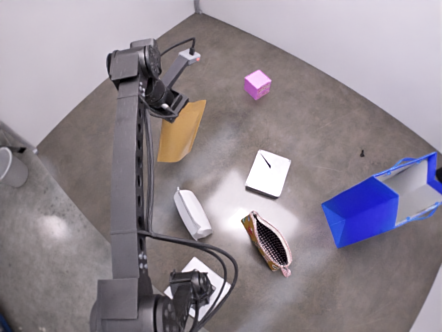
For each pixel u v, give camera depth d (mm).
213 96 1041
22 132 854
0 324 1084
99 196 868
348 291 727
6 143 1886
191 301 507
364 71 943
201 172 905
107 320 207
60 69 855
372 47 830
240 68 1106
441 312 566
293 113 1005
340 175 895
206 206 855
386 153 931
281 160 877
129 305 216
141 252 266
